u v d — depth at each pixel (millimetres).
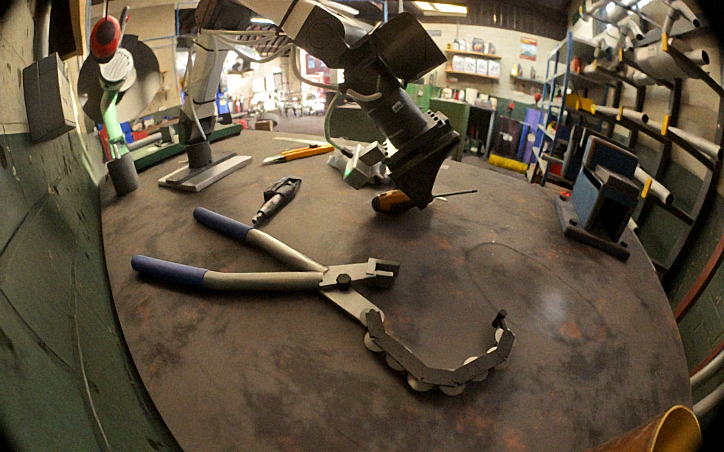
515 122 3109
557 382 125
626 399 81
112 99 456
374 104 248
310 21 209
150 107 2994
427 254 271
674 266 349
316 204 371
